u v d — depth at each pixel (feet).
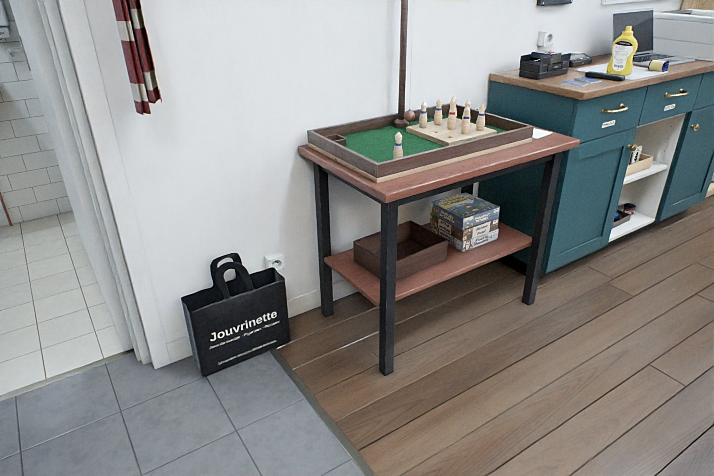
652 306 7.353
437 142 6.029
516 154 5.823
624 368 6.255
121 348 6.721
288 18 5.571
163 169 5.470
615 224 8.779
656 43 8.624
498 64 7.565
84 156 5.235
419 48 6.675
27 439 5.451
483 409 5.718
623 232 8.656
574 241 7.798
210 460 5.185
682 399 5.801
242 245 6.377
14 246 9.223
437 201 7.054
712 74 8.057
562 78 7.076
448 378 6.149
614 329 6.912
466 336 6.830
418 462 5.128
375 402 5.832
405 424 5.583
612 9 8.499
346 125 6.331
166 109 5.247
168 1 4.872
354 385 6.073
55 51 4.753
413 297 7.638
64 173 7.457
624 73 7.120
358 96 6.452
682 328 6.909
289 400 5.879
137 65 4.601
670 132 8.478
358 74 6.326
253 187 6.144
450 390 5.977
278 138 6.071
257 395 5.954
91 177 5.313
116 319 6.390
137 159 5.284
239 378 6.202
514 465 5.080
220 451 5.278
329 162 5.685
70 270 8.467
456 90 7.313
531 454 5.190
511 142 6.009
